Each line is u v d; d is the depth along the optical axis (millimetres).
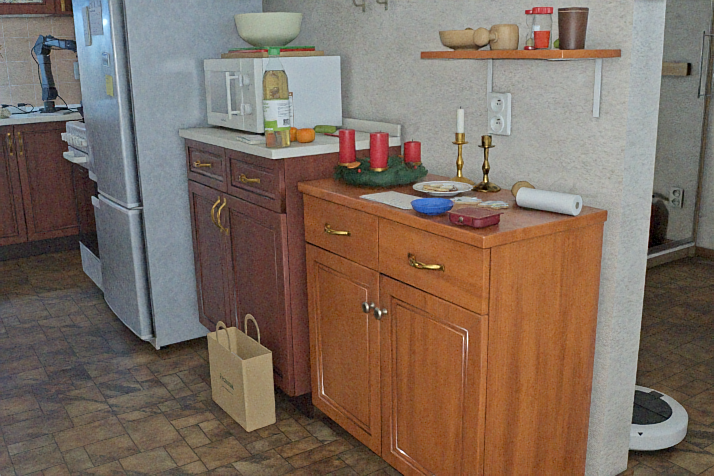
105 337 3044
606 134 1657
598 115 1661
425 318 1698
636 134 1633
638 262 1738
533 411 1674
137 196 2690
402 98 2297
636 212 1692
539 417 1692
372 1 2350
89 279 3848
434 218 1614
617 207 1663
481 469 1615
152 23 2590
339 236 1966
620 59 1591
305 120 2465
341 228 1950
